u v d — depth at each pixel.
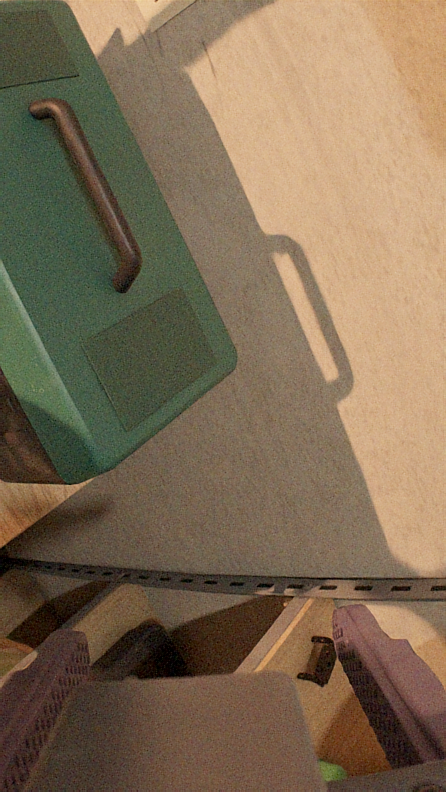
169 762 0.057
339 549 0.718
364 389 0.605
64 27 0.448
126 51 0.586
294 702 0.069
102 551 1.048
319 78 0.490
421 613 0.685
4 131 0.393
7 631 1.198
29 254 0.396
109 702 0.072
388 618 0.720
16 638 1.209
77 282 0.422
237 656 0.954
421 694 0.119
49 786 0.052
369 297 0.559
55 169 0.422
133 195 0.475
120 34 0.580
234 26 0.509
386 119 0.475
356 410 0.621
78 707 0.070
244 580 0.820
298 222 0.567
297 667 0.670
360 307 0.569
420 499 0.620
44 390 0.403
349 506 0.681
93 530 1.033
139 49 0.576
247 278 0.629
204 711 0.068
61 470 0.431
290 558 0.775
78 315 0.418
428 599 0.613
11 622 1.210
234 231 0.613
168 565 0.945
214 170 0.594
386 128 0.478
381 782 0.077
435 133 0.456
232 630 0.927
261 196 0.578
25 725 0.121
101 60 0.609
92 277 0.432
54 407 0.405
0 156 0.388
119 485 0.924
